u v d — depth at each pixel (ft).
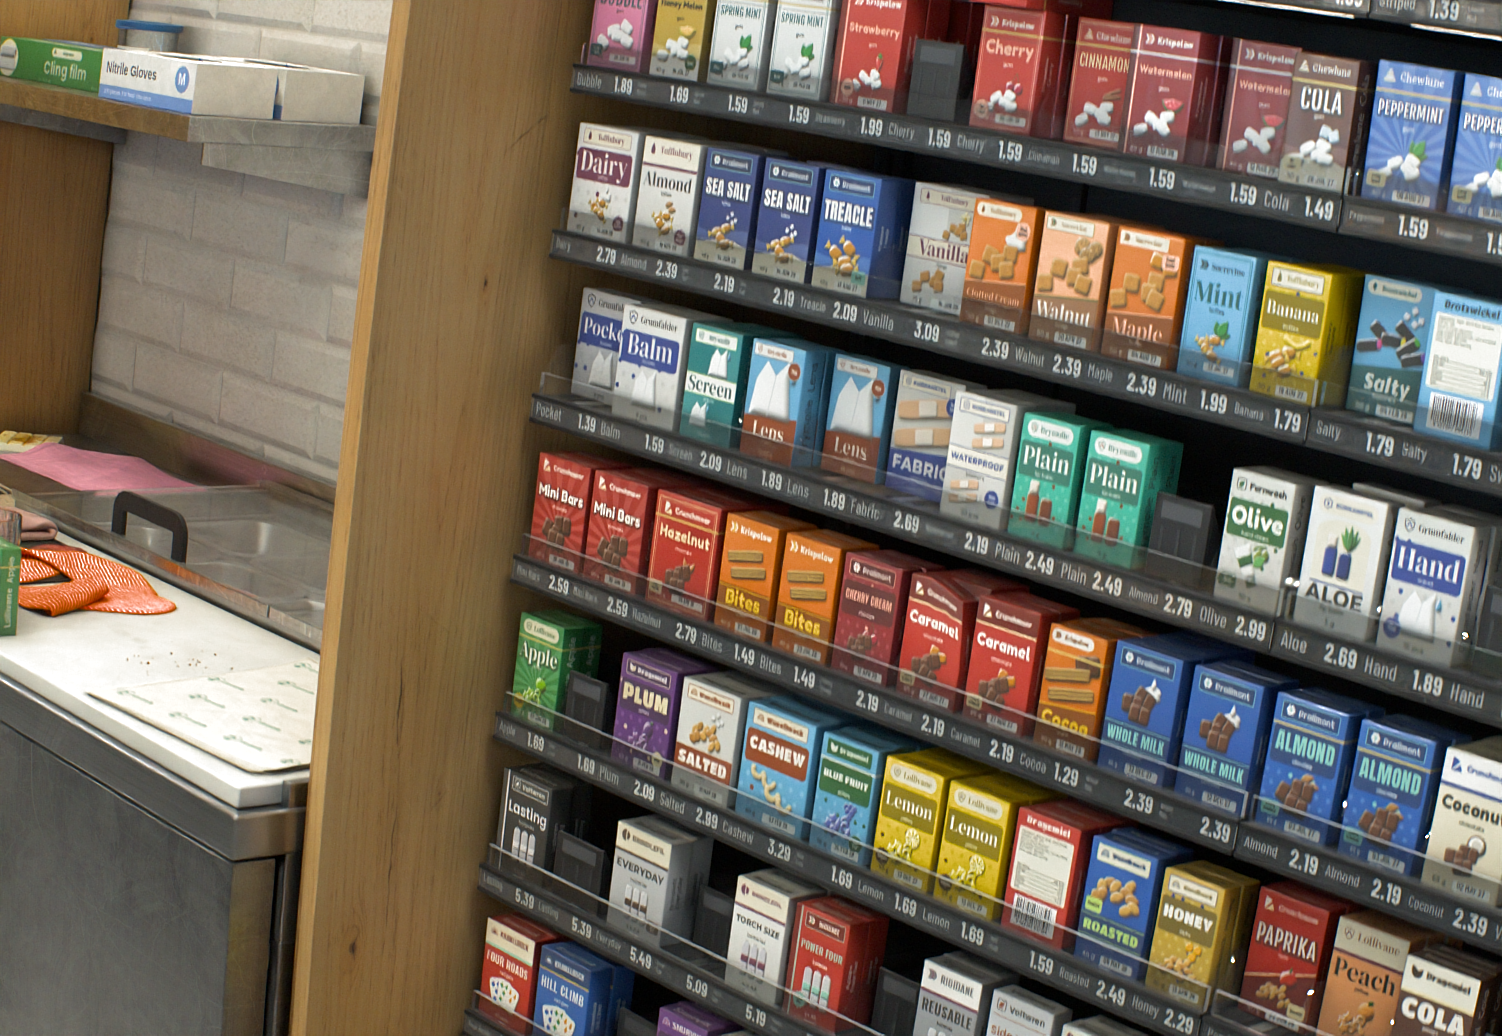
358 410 6.827
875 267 6.291
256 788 7.089
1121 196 7.278
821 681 6.405
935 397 6.251
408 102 6.696
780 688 6.790
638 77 6.773
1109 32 5.832
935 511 6.175
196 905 7.194
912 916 6.223
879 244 6.284
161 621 8.639
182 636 8.491
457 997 7.511
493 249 7.004
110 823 7.509
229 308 11.177
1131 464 5.752
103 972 7.590
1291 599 5.534
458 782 7.336
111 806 7.499
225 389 11.199
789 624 6.509
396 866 7.242
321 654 7.054
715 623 6.693
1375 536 5.314
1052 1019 5.962
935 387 6.250
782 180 6.469
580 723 7.076
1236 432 7.039
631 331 6.874
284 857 7.169
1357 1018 5.460
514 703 7.269
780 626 6.531
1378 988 5.421
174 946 7.291
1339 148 5.336
